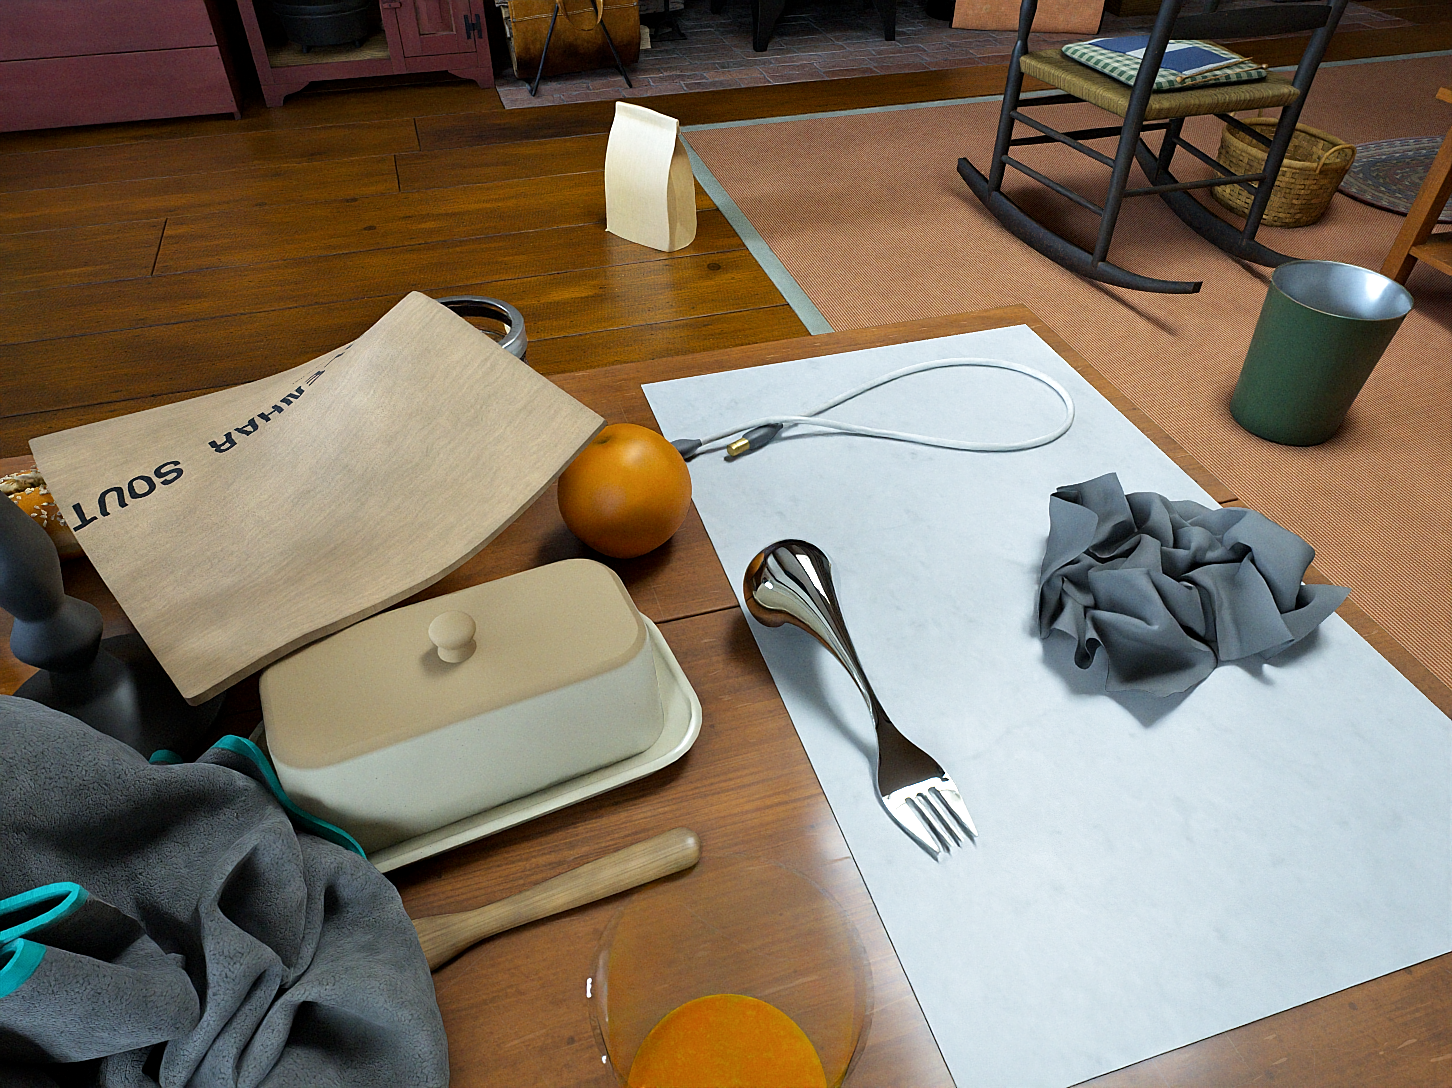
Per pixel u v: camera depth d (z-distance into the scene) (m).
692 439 0.614
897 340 0.707
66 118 3.053
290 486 0.483
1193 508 0.542
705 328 2.216
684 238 2.520
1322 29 2.100
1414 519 1.720
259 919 0.341
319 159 2.960
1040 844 0.404
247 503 0.484
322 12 3.216
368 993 0.329
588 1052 0.343
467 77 3.421
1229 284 2.375
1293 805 0.418
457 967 0.365
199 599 0.444
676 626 0.495
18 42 2.897
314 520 0.464
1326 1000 0.358
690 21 4.130
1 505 0.367
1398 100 3.401
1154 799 0.420
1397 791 0.424
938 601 0.508
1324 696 0.463
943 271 2.418
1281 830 0.409
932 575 0.523
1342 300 1.867
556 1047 0.344
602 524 0.495
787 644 0.486
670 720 0.440
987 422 0.629
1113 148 3.045
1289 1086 0.336
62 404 1.976
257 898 0.341
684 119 3.238
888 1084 0.336
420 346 0.489
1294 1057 0.343
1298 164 2.488
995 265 2.444
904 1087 0.335
